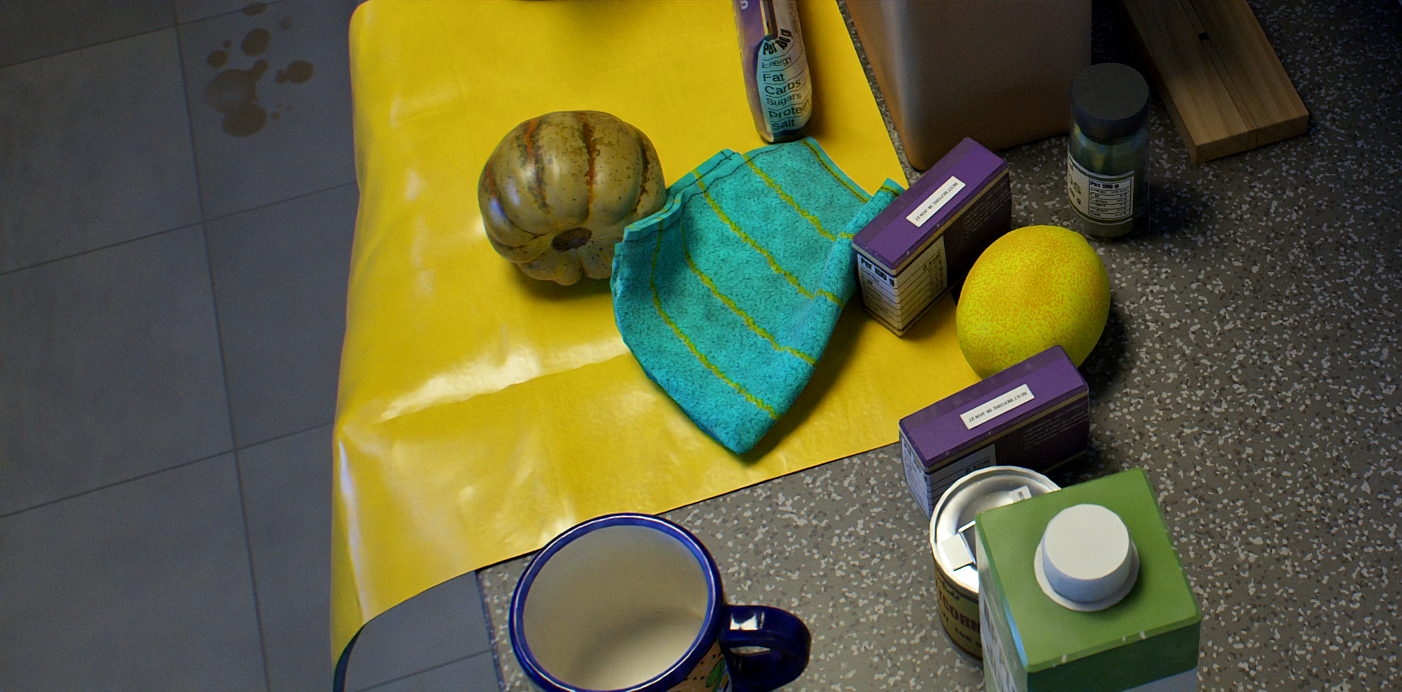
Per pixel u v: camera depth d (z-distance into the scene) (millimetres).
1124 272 1134
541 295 1110
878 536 1032
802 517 1038
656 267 1082
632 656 984
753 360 1073
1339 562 1030
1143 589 782
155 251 2233
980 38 1102
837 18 1239
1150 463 1062
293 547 2024
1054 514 800
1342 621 1011
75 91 2364
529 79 1204
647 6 1241
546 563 918
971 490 963
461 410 1067
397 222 1141
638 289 1069
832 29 1234
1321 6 1258
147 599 1987
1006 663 813
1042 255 1051
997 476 968
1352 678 993
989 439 997
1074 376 1015
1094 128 1070
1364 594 1020
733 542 1028
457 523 1028
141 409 2114
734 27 1233
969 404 1004
